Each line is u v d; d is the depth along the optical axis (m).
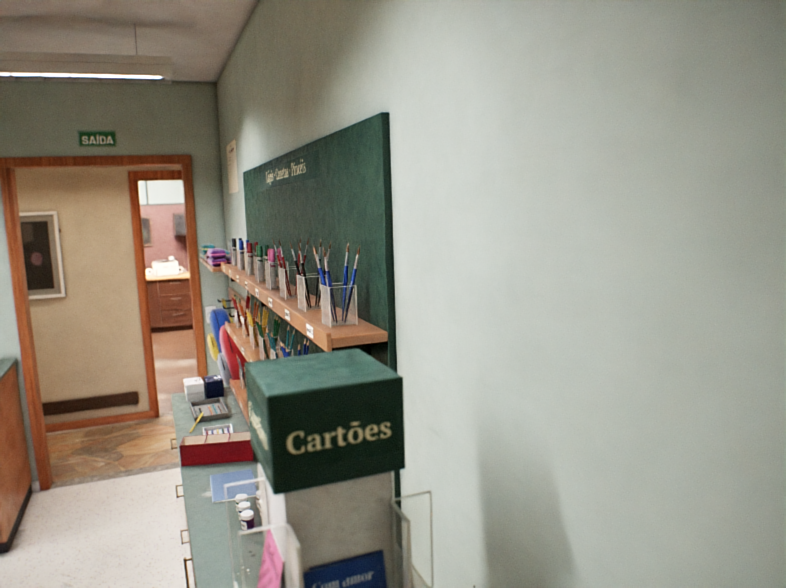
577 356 0.759
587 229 0.722
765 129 0.497
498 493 0.972
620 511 0.705
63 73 2.532
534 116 0.799
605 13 0.659
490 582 1.021
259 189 2.671
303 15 1.833
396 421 0.787
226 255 3.465
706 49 0.543
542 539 0.864
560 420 0.803
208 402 2.915
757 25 0.493
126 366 5.172
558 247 0.777
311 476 0.752
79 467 4.284
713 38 0.535
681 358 0.604
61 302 4.913
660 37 0.591
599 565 0.748
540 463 0.854
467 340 1.029
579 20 0.699
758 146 0.505
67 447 4.663
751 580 0.542
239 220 3.481
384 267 1.311
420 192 1.154
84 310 4.988
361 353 0.913
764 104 0.496
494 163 0.902
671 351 0.616
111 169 4.930
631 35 0.627
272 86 2.338
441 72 1.033
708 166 0.554
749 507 0.541
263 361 0.882
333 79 1.603
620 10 0.638
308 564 0.782
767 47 0.487
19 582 2.903
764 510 0.526
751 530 0.540
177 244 9.597
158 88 3.887
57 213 4.818
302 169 1.913
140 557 3.131
